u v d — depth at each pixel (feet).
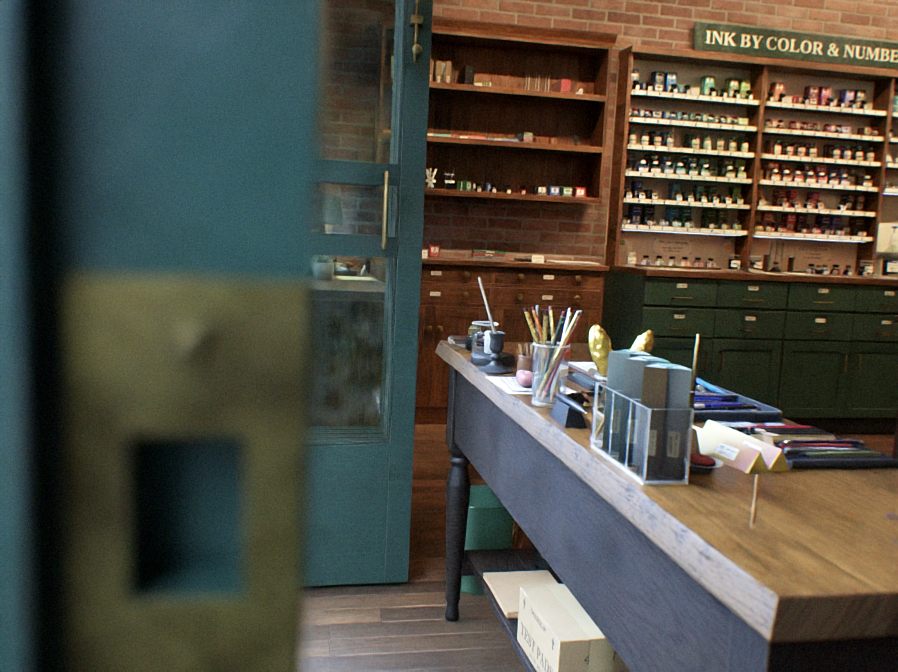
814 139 16.614
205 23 0.480
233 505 0.573
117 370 0.492
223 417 0.508
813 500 3.213
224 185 0.494
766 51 16.118
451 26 14.370
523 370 5.354
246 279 0.503
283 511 0.522
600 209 16.075
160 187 0.487
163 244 0.492
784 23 16.295
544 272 14.901
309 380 0.519
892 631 2.358
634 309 14.706
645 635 3.348
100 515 0.502
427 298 14.561
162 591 0.527
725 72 16.078
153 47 0.477
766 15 16.209
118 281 0.486
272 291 0.503
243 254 0.501
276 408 0.513
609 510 3.744
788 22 16.309
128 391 0.495
